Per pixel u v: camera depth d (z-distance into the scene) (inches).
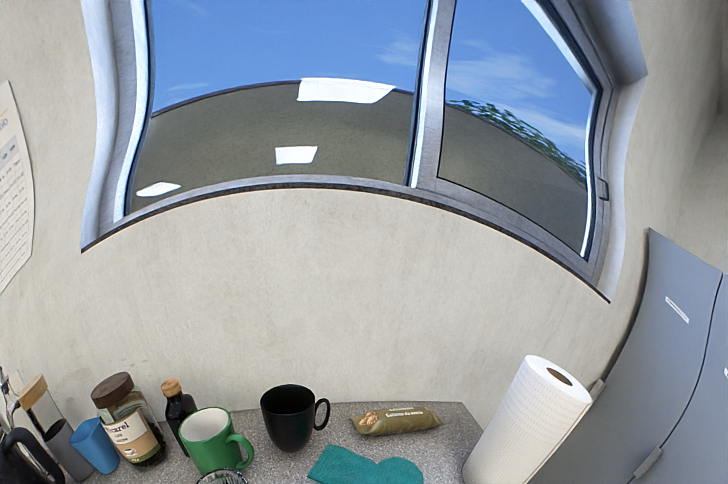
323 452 17.07
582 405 8.80
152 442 14.19
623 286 11.03
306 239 10.83
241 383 17.88
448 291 14.50
